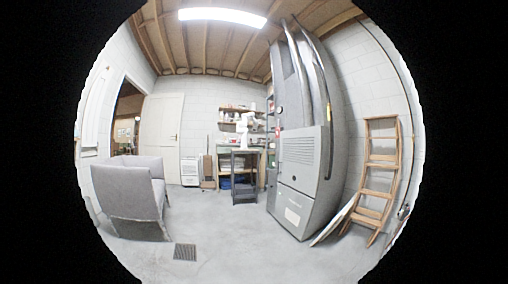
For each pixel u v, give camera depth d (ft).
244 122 5.027
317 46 2.438
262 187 6.648
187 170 5.659
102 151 1.241
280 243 2.091
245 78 7.912
